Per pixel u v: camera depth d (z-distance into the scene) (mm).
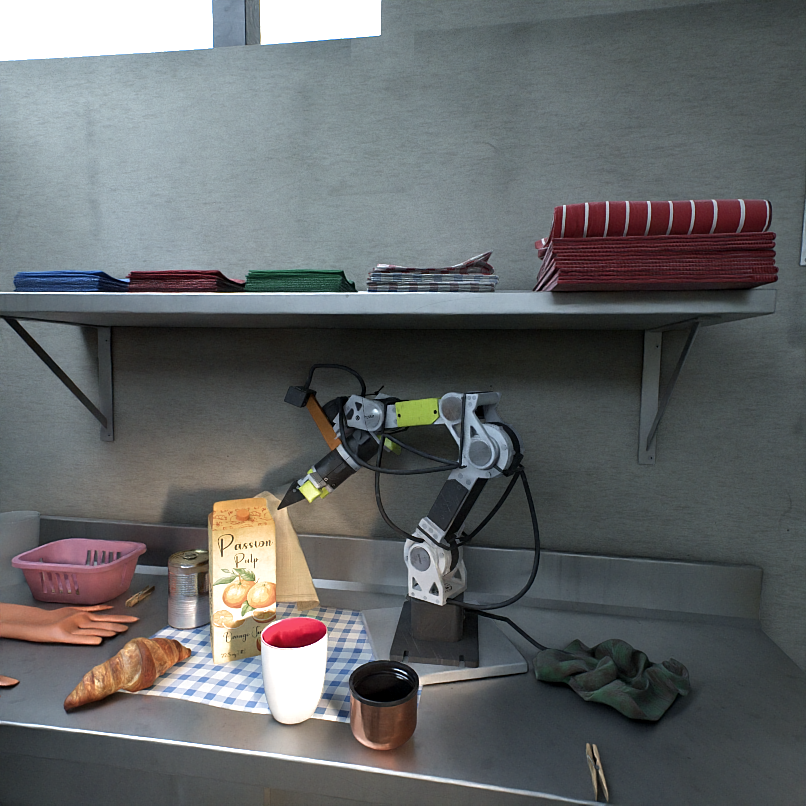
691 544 991
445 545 817
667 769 617
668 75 939
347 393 1076
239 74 1062
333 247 1058
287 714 667
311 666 664
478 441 764
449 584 876
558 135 975
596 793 568
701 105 934
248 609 816
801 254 923
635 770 613
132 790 685
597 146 966
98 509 1188
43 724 677
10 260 1175
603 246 637
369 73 1021
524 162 988
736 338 952
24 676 777
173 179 1101
